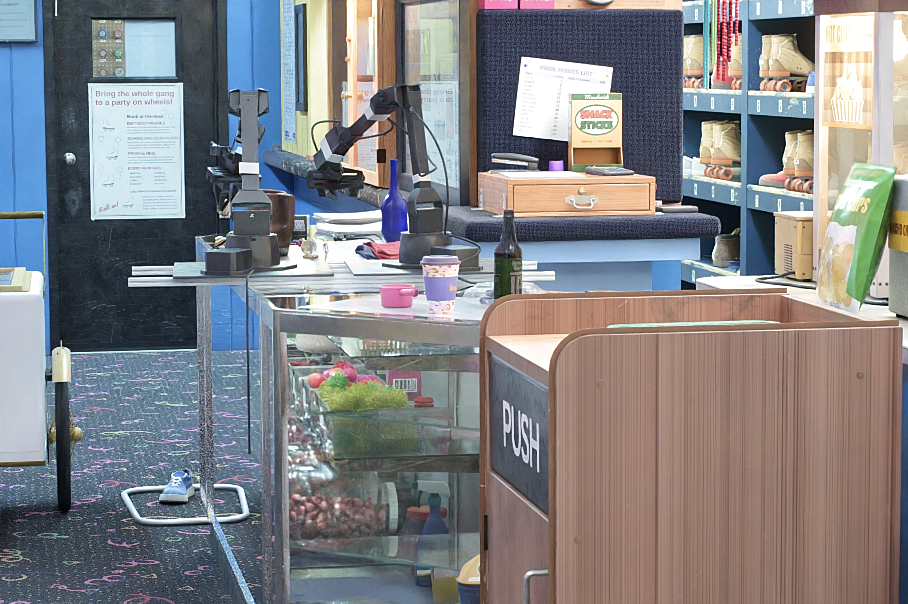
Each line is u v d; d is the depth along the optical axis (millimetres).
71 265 11996
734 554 3650
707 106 10254
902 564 4150
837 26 4950
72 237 11983
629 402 3593
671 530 3627
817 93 5072
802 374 3641
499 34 7019
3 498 8026
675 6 7214
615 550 3613
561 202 6608
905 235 4356
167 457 8842
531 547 3779
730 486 3637
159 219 12056
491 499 4091
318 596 5809
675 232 6571
